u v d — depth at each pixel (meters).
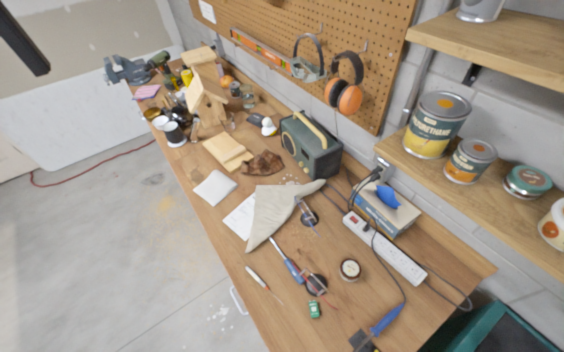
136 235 2.012
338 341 0.707
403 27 0.606
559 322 0.666
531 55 0.340
